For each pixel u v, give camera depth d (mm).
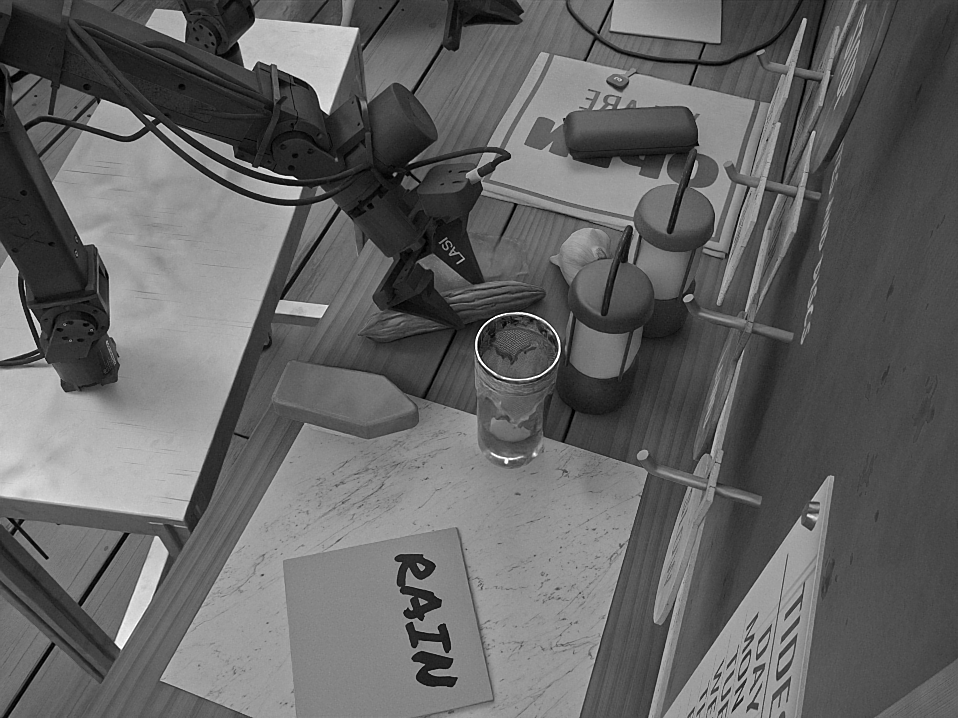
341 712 681
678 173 1042
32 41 629
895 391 240
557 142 1072
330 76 1245
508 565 757
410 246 826
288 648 714
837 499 267
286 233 1068
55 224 765
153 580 1500
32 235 762
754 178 529
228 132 729
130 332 977
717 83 1146
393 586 740
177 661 707
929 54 332
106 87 671
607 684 701
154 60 650
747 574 383
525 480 804
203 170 626
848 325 328
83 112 2434
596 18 1227
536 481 804
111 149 1151
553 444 827
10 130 694
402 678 696
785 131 1092
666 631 726
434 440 828
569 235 986
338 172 775
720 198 1016
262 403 1875
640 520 784
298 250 2133
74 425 907
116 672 703
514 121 1092
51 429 904
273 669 704
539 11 1236
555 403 855
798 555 289
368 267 955
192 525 870
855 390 286
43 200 744
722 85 1143
